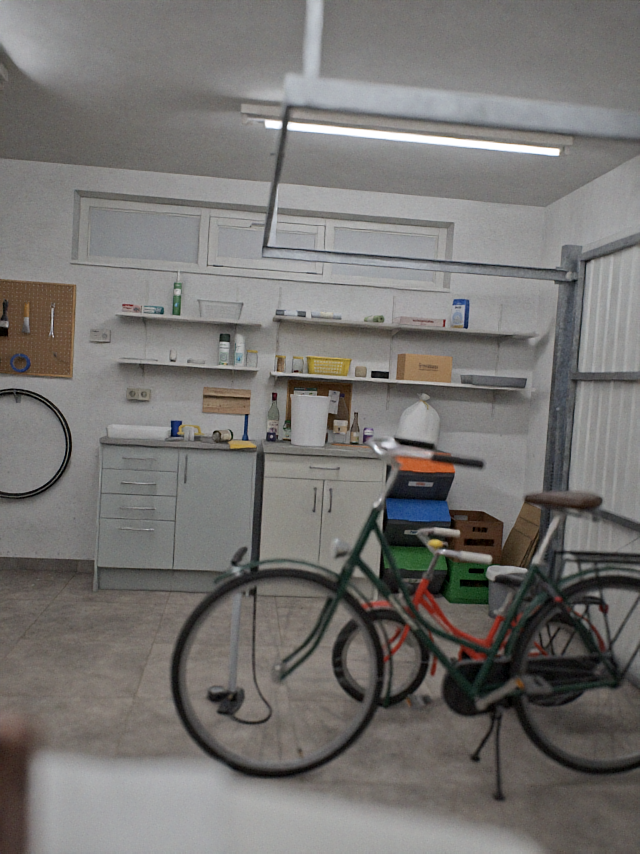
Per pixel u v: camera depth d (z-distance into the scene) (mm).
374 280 5000
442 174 4305
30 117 3757
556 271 4290
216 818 710
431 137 3492
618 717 3074
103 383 4687
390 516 4529
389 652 2449
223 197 4691
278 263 4925
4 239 4574
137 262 4837
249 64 2956
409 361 4623
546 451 4398
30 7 2596
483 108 1839
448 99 1829
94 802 725
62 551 4727
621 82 2908
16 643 3476
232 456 4366
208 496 4367
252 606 4258
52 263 4611
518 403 4968
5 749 617
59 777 764
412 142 3775
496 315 4915
